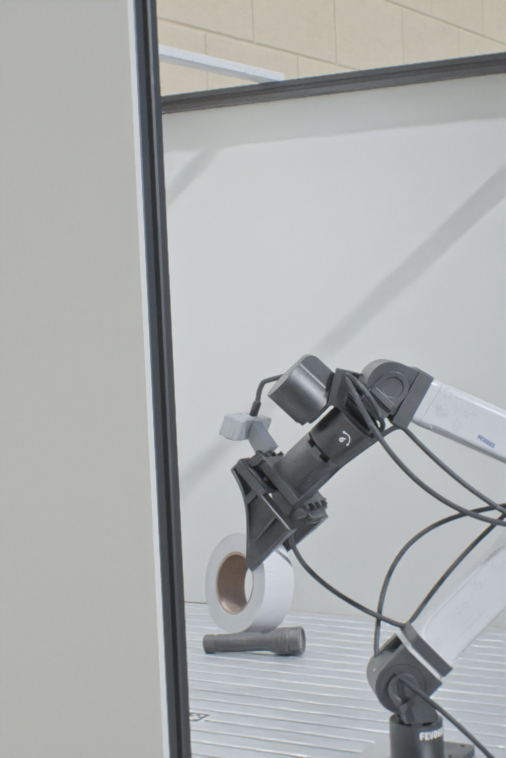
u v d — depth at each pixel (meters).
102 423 0.999
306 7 3.362
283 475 1.620
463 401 1.604
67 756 1.037
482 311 2.356
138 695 1.001
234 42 3.074
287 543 1.683
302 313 2.524
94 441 1.004
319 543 2.541
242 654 2.281
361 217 2.453
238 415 1.650
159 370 1.001
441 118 2.366
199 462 2.656
